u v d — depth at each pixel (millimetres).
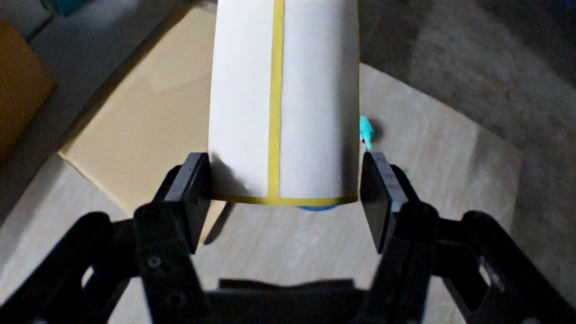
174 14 573
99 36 578
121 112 475
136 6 616
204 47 535
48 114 500
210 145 143
